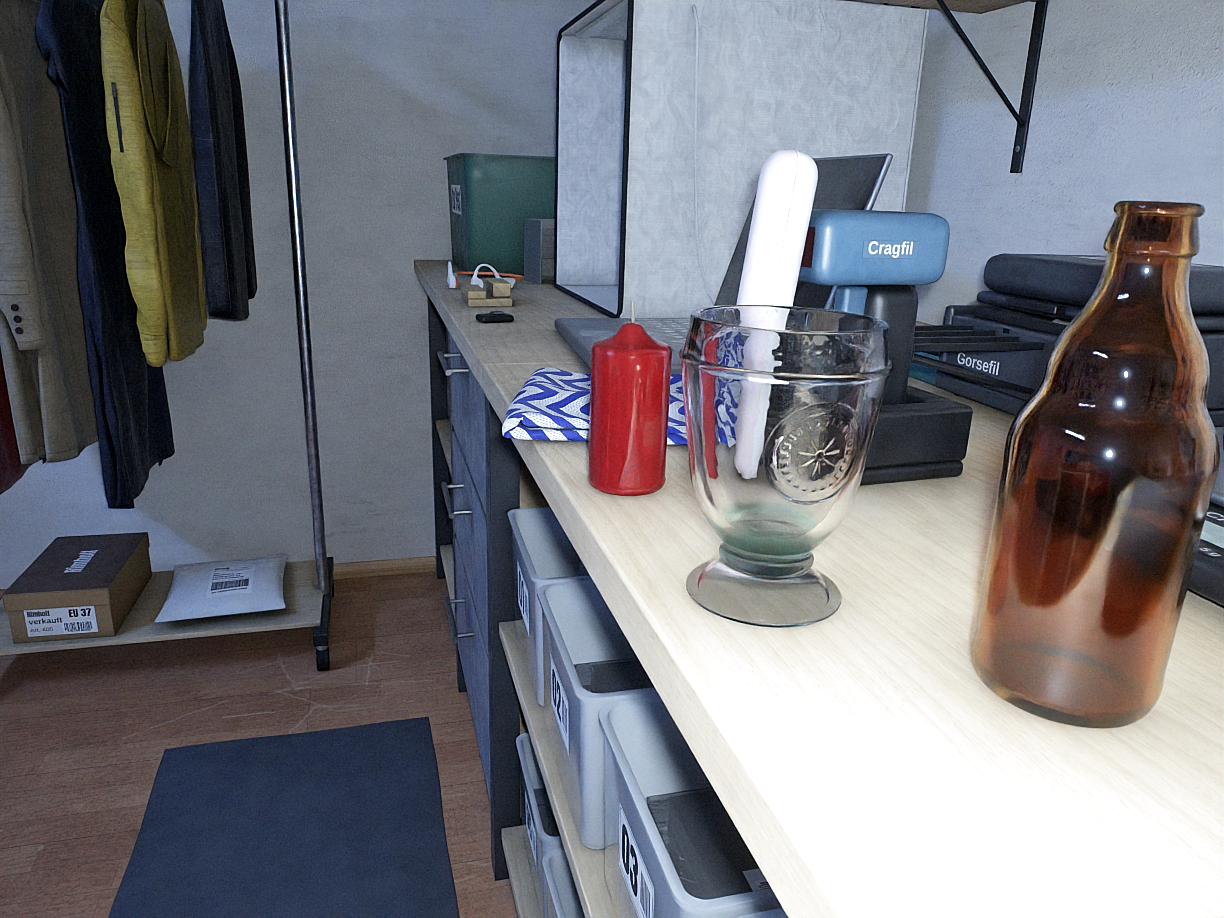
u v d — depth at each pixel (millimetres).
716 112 1169
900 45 1210
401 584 2311
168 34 1685
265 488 2220
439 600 2229
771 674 336
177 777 1529
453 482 1685
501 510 1150
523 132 2131
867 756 288
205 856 1349
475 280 1527
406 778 1549
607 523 483
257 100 1955
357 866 1343
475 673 1454
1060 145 1056
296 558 2296
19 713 1697
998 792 272
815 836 251
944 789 273
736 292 1099
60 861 1334
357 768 1569
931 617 387
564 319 1115
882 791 271
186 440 2133
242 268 1778
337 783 1528
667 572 424
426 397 2262
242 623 1852
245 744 1627
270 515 2244
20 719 1679
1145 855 247
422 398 2260
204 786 1507
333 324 2145
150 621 1845
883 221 521
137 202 1480
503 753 1264
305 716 1725
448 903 1283
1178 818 263
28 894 1269
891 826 256
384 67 2005
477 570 1338
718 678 332
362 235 2102
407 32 1996
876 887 233
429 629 2082
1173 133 905
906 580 423
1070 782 278
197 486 2173
